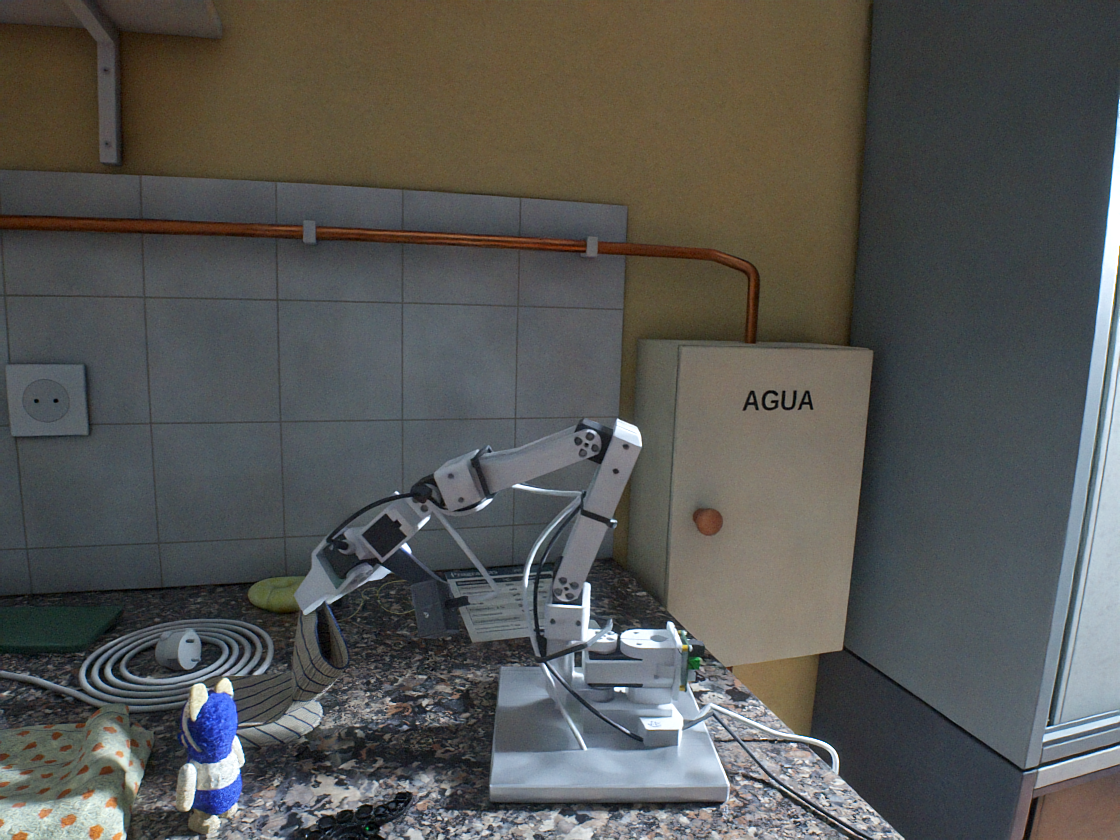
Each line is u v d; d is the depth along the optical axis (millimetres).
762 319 1056
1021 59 775
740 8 970
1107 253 697
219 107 810
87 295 794
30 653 689
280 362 866
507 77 898
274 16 811
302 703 597
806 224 1052
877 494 1026
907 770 964
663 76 955
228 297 838
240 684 639
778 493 943
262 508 887
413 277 895
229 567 886
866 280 1041
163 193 800
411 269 893
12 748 503
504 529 982
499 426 957
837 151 1048
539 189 932
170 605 821
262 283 846
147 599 834
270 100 825
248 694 627
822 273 1073
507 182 919
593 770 529
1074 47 712
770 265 1045
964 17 849
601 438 549
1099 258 699
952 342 889
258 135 827
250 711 601
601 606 869
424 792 520
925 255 929
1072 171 723
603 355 983
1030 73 765
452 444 943
